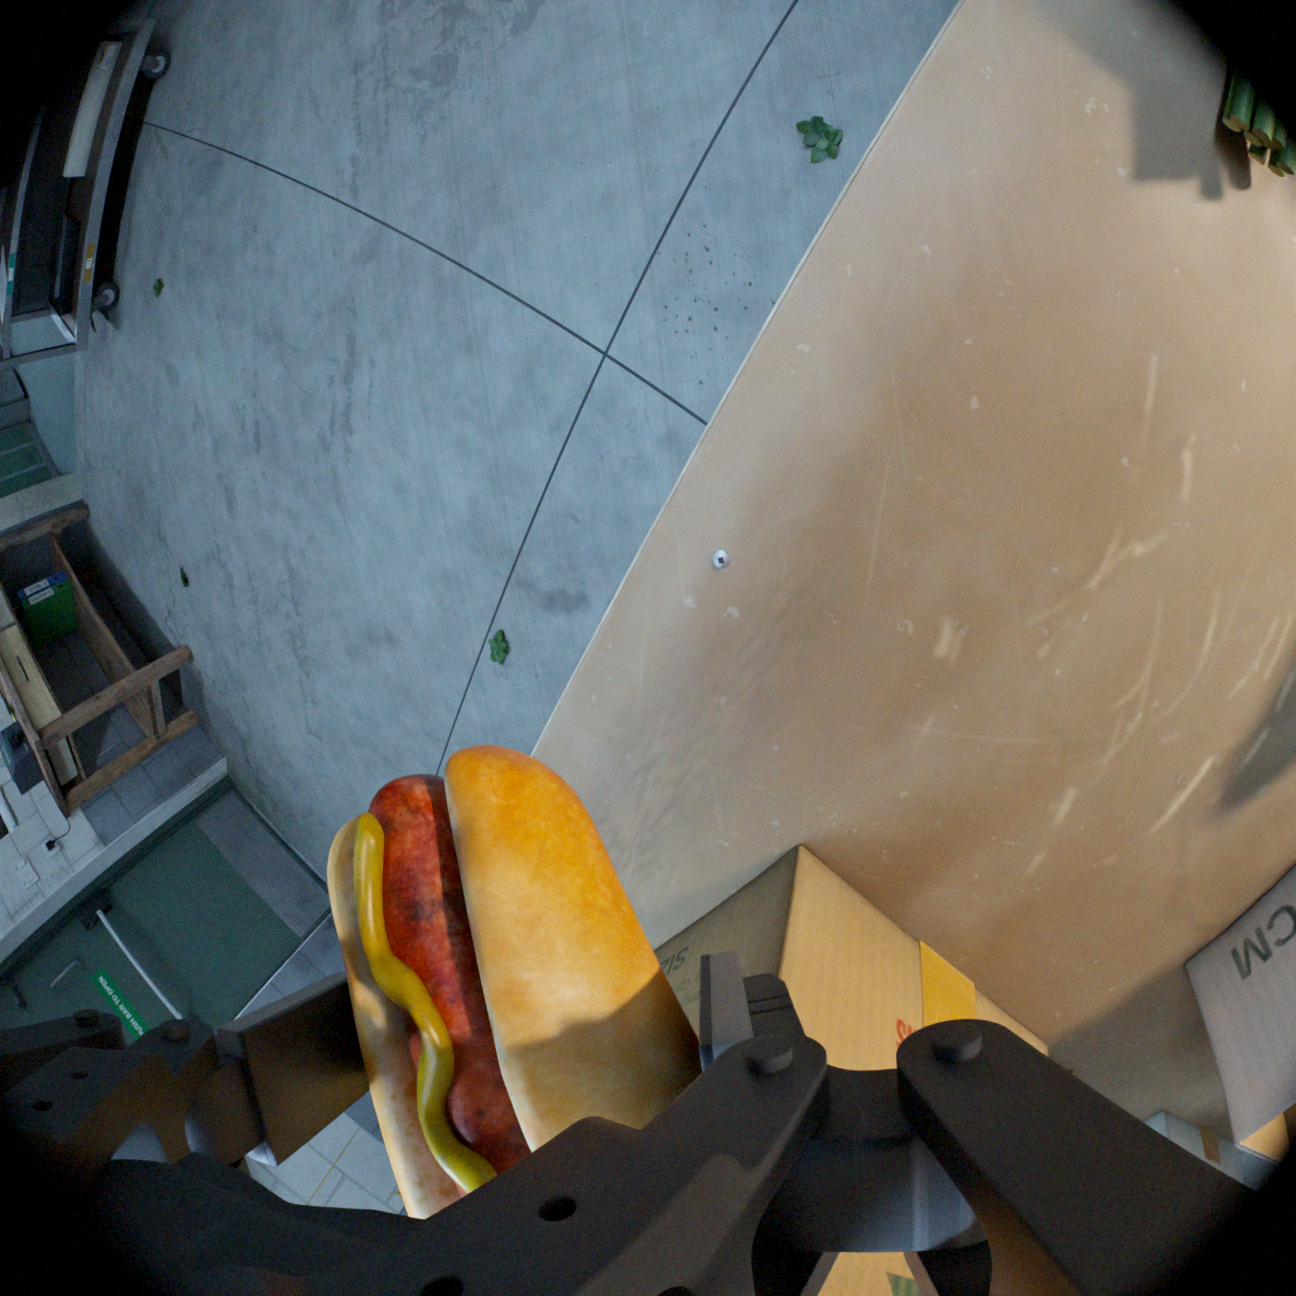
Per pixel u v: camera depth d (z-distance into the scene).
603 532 1.205
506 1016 0.067
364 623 1.593
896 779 0.208
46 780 1.560
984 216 0.127
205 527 1.755
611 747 0.251
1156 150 0.094
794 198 0.822
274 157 1.077
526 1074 0.064
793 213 0.834
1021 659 0.174
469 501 1.292
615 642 0.228
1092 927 0.201
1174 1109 0.225
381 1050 0.075
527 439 1.178
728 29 0.715
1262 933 0.149
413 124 0.953
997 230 0.127
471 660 1.487
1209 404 0.118
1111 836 0.183
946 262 0.137
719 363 0.986
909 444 0.162
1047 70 0.098
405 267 1.104
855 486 0.173
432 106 0.924
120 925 1.703
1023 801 0.192
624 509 1.167
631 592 0.217
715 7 0.700
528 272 1.028
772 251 0.873
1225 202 0.089
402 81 0.912
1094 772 0.177
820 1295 0.098
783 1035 0.053
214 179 1.159
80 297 1.300
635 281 0.972
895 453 0.165
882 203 0.136
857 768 0.213
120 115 0.959
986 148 0.117
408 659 1.579
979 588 0.171
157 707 2.090
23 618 1.851
